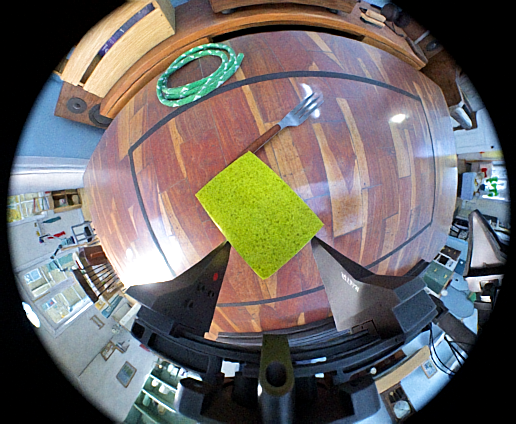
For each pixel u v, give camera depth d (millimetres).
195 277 55
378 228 157
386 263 179
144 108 111
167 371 613
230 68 92
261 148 137
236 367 683
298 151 135
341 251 171
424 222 146
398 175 128
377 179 135
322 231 162
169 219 167
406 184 130
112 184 153
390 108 91
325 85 101
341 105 109
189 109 120
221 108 121
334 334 204
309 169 141
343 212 153
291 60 89
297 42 71
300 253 173
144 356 724
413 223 150
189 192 154
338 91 101
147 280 222
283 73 100
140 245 189
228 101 118
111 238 196
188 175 148
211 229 168
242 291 200
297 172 143
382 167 129
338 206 152
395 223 153
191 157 141
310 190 148
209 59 89
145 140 131
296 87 107
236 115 124
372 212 151
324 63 84
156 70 111
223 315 231
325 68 88
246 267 183
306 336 198
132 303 1781
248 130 130
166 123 125
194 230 170
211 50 75
